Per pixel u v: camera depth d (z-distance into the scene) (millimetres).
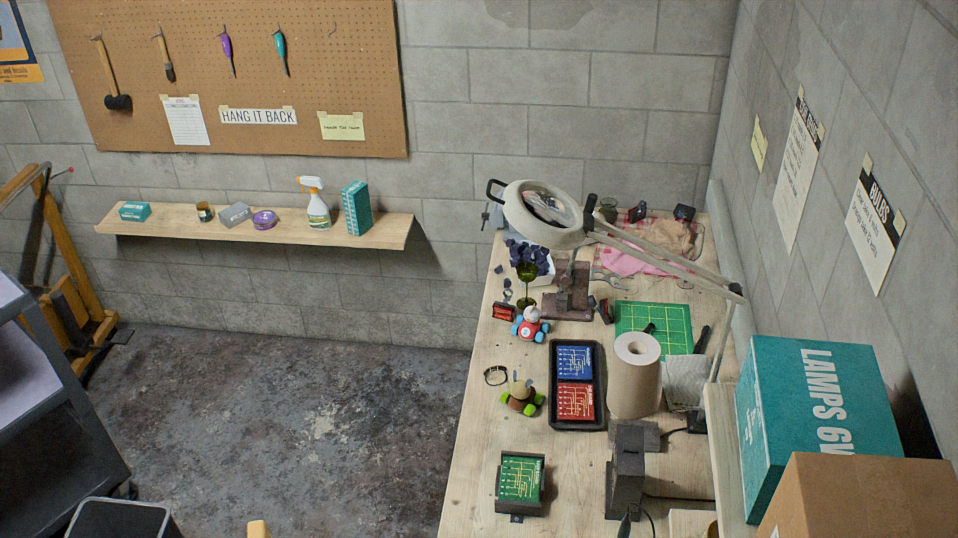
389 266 3017
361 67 2438
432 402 3043
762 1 1857
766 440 840
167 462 2824
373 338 3305
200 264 3160
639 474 1474
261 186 2842
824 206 1343
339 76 2470
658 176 2577
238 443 2897
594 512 1607
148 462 2824
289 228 2778
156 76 2557
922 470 709
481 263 2941
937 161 897
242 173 2814
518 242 2323
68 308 2937
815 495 697
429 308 3138
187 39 2448
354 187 2632
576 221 1446
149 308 3395
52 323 2955
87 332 3434
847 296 1202
